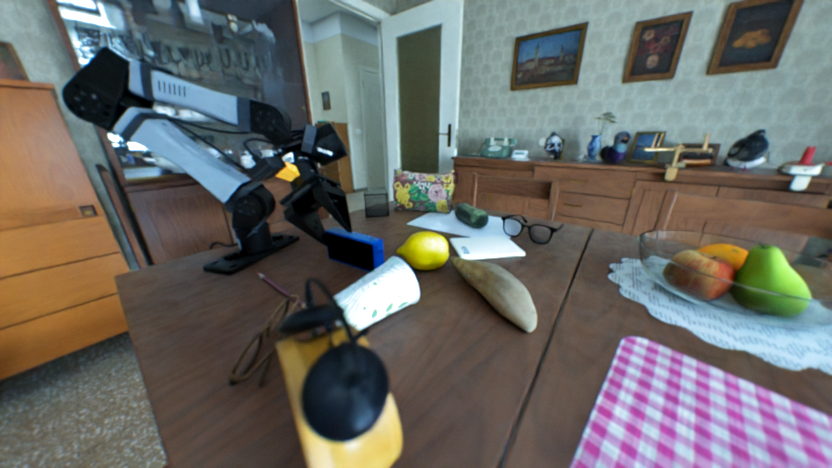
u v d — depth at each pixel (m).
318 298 0.415
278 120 0.472
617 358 0.303
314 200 0.514
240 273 0.489
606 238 0.664
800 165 1.121
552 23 1.863
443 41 2.159
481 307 0.394
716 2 1.403
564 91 1.928
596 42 1.745
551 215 1.035
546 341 0.331
